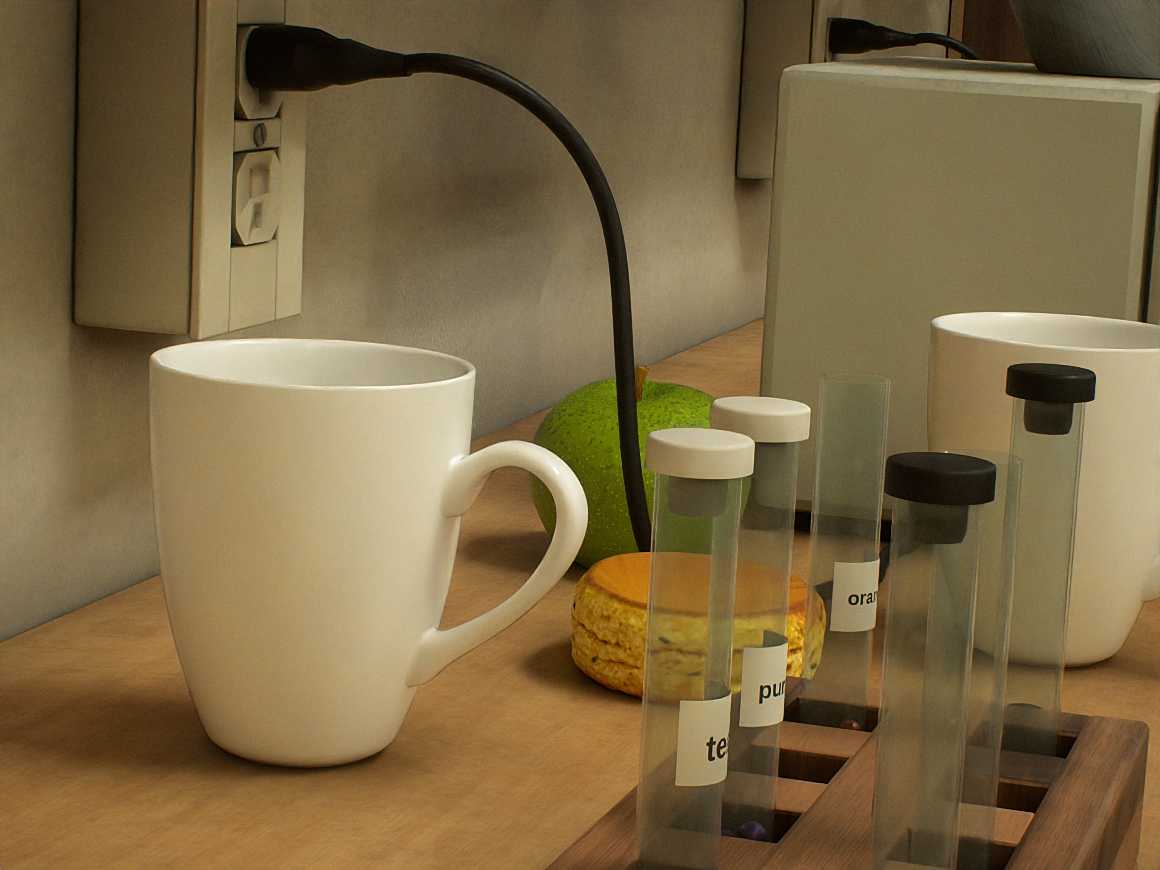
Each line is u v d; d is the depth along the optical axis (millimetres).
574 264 1326
